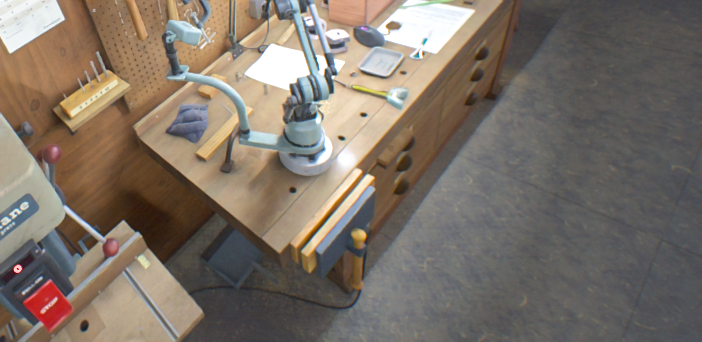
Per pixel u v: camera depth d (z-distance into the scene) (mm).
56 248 699
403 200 1808
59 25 1183
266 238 1016
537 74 2114
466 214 1686
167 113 1489
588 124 1830
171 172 1343
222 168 1213
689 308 1279
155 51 1406
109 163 1481
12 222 585
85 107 1205
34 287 628
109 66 1339
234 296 1702
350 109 1257
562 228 1547
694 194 1509
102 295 977
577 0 2436
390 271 1604
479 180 1778
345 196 1069
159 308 915
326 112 1276
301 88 878
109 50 1288
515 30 2390
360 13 1503
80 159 1393
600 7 2341
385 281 1582
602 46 2131
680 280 1336
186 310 895
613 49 2097
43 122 1256
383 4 1560
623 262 1415
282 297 1645
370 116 1214
